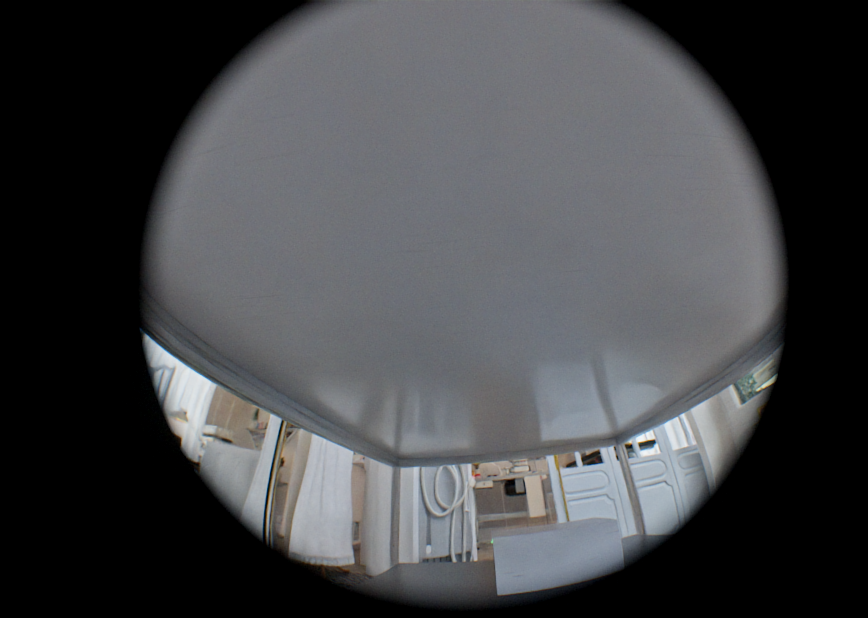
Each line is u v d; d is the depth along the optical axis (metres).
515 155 0.223
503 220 0.273
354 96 0.181
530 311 0.402
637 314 0.430
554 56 0.169
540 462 3.820
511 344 0.477
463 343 0.464
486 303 0.380
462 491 2.038
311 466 1.820
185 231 0.250
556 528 0.773
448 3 0.143
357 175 0.227
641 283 0.367
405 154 0.217
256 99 0.172
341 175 0.226
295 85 0.170
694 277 0.365
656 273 0.353
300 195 0.236
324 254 0.292
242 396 0.514
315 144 0.204
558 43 0.162
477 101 0.190
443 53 0.165
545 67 0.174
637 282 0.365
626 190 0.253
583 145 0.218
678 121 0.202
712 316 0.459
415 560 1.494
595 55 0.168
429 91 0.183
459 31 0.156
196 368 0.414
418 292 0.352
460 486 2.049
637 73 0.175
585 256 0.320
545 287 0.360
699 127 0.204
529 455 1.425
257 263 0.294
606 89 0.185
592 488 1.747
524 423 0.942
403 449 1.205
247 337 0.412
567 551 0.694
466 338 0.451
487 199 0.254
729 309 0.446
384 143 0.209
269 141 0.197
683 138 0.213
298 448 2.042
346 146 0.208
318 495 1.698
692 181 0.246
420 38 0.158
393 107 0.189
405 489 1.798
